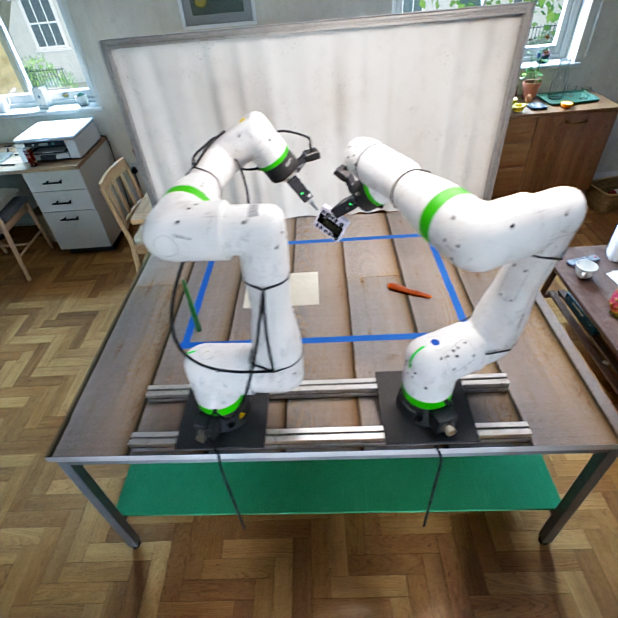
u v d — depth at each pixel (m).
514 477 1.598
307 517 1.772
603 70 3.077
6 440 2.172
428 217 0.841
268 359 1.038
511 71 1.727
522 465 1.630
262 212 0.847
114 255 3.412
